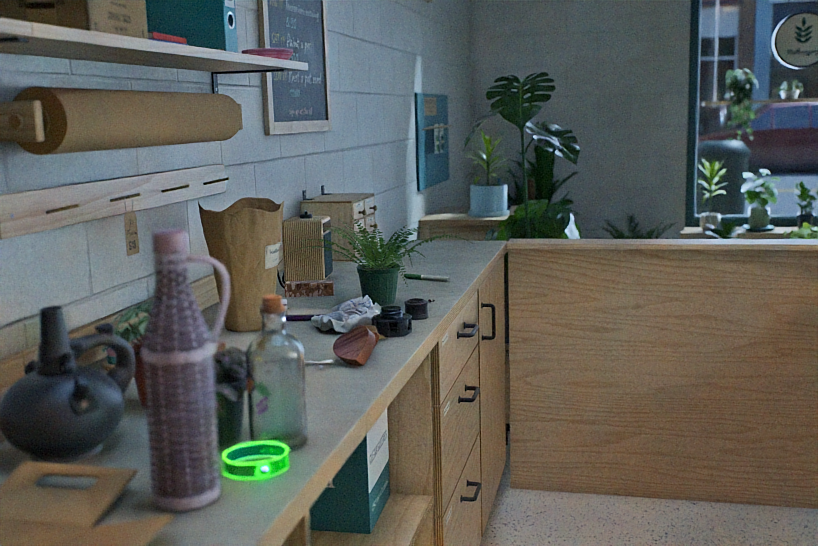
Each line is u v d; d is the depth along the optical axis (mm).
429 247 2952
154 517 946
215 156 2189
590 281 3004
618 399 3055
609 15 5717
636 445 3069
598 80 5805
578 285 3016
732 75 5620
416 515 1889
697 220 6013
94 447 1180
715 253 2895
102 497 1018
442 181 4979
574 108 5872
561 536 2834
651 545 2757
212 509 1011
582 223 5995
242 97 2343
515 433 3162
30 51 1408
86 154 1657
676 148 5770
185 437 993
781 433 2950
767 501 3001
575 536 2831
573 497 3116
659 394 3019
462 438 2253
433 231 4456
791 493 2978
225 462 1107
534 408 3129
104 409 1157
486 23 5902
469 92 5938
